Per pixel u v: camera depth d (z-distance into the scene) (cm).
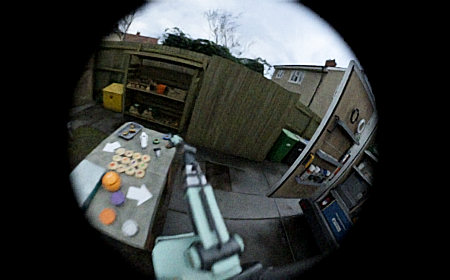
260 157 261.2
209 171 197.4
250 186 200.5
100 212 30.2
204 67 236.2
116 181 41.8
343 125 61.6
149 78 231.5
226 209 146.1
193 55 230.2
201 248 25.3
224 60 157.9
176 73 234.6
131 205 42.4
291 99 193.4
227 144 238.1
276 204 180.1
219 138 230.0
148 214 43.5
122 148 64.8
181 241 36.5
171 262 27.3
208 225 32.0
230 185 187.1
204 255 23.2
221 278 26.9
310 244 114.8
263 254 98.2
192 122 209.8
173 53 218.2
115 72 217.2
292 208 180.4
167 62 211.6
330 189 117.6
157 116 258.8
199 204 36.6
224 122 213.5
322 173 94.6
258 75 171.6
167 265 25.7
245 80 176.0
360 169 86.6
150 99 259.6
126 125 83.5
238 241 31.3
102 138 143.4
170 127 262.3
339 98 58.8
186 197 40.6
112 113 209.1
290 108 202.9
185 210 124.2
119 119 205.4
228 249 26.7
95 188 34.8
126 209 39.3
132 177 55.0
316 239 92.3
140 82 199.1
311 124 324.5
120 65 210.4
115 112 217.5
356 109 57.4
